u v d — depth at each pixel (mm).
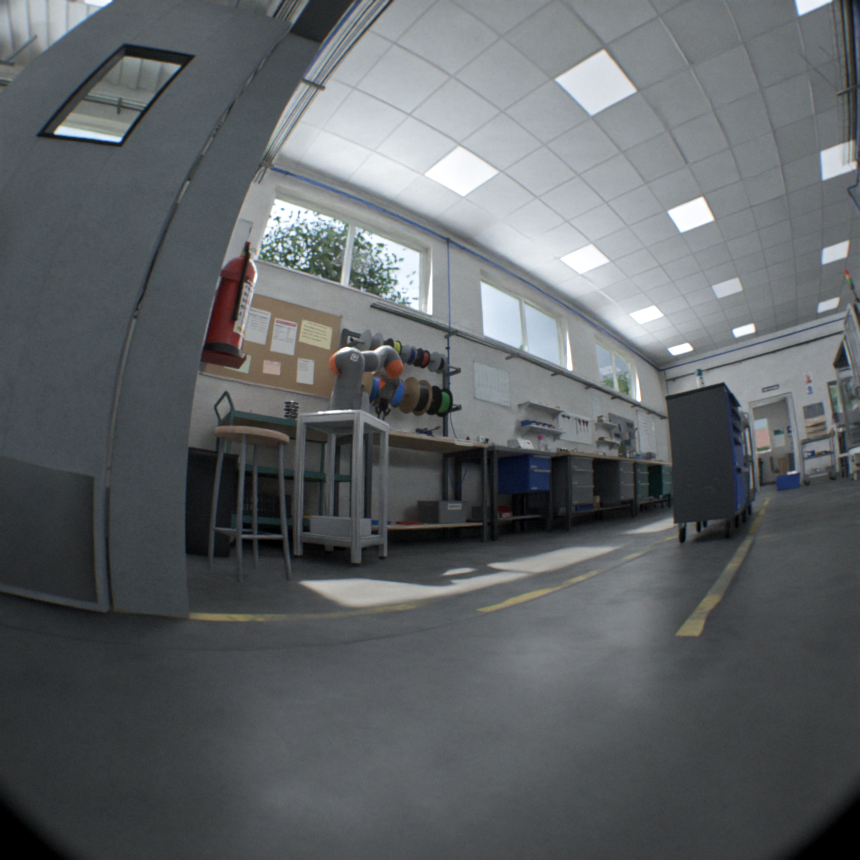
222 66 969
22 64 1319
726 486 1739
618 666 541
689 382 8367
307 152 3308
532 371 5271
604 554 2013
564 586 1327
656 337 7502
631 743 290
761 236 3719
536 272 5577
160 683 382
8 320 519
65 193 625
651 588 1068
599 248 4825
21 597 433
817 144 1936
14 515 468
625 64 2043
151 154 797
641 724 327
